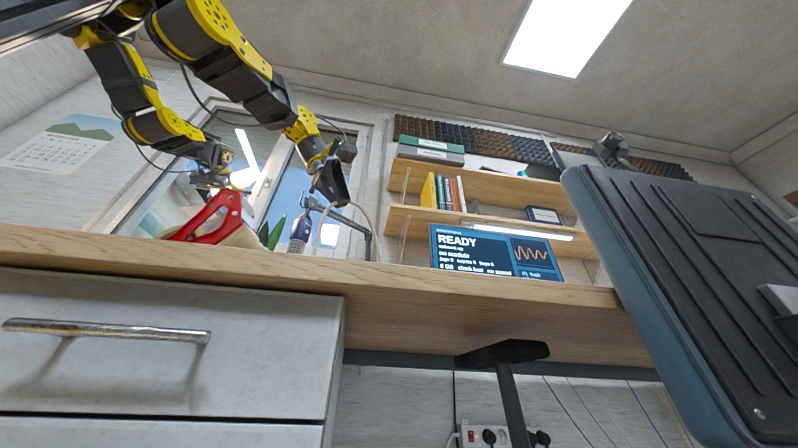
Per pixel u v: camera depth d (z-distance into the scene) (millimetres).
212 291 300
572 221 1499
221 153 717
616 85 1853
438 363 759
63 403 225
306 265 307
